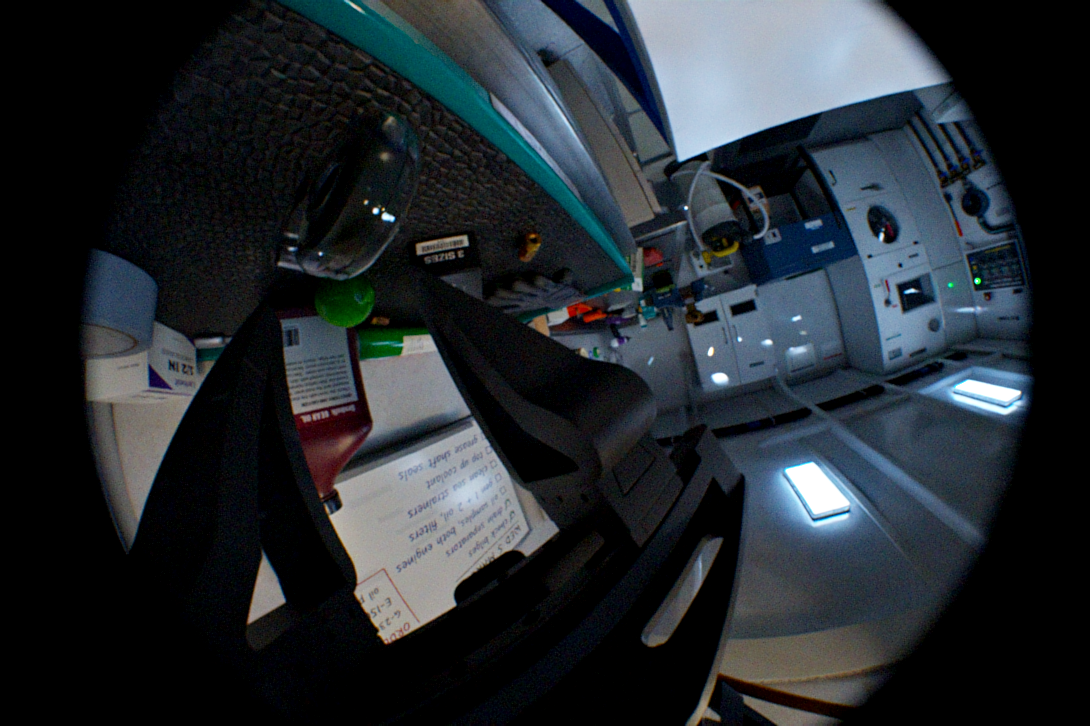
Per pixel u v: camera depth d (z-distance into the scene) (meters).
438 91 0.067
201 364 0.132
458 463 0.491
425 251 0.172
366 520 0.279
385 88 0.053
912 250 0.632
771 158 1.159
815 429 0.860
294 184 0.071
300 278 0.144
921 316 0.647
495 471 0.578
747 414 1.467
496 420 0.066
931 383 0.452
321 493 0.152
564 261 0.316
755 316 1.516
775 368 1.457
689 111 0.093
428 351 0.411
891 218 0.711
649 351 2.215
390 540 0.297
